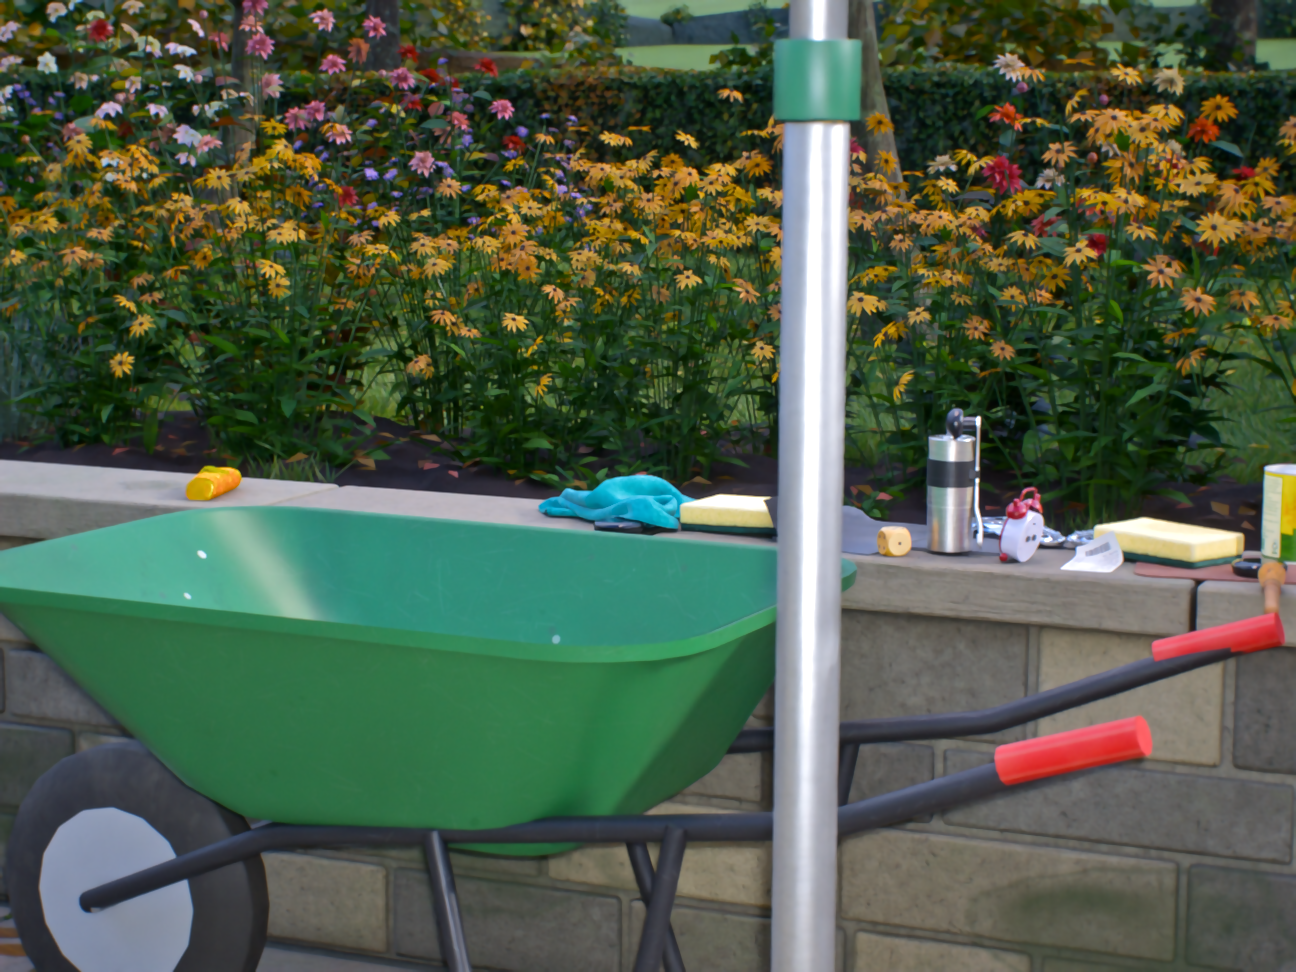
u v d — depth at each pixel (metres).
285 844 2.721
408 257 6.998
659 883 2.463
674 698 2.530
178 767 2.720
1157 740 2.899
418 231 7.269
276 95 8.059
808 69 1.612
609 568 3.021
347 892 3.336
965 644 2.974
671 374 6.277
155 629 2.626
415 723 2.544
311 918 3.362
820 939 1.697
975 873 2.999
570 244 7.129
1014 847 2.978
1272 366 5.504
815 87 1.613
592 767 2.520
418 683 2.515
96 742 3.461
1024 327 5.965
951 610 2.945
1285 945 2.869
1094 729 2.233
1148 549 2.948
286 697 2.599
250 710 2.629
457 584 3.093
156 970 2.977
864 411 8.329
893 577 2.967
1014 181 6.274
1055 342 6.073
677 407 6.536
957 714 2.805
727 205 6.334
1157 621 2.854
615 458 6.410
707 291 6.245
